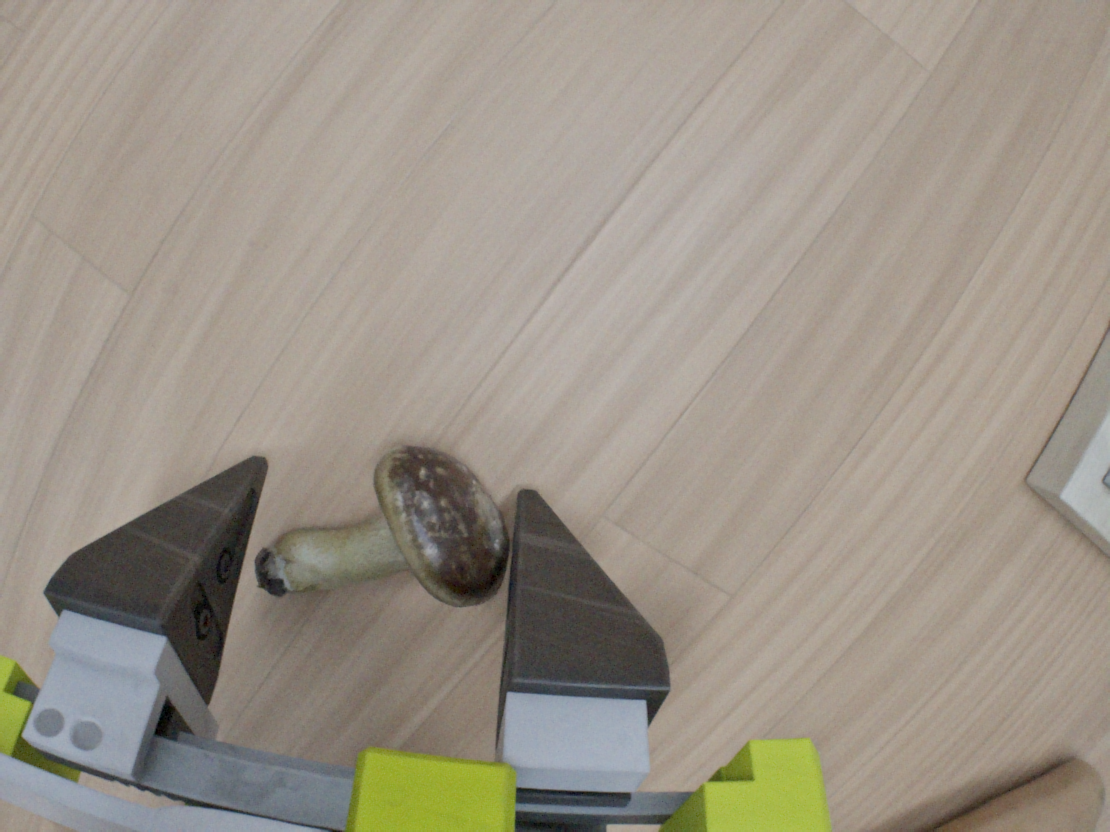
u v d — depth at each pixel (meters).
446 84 0.154
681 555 0.175
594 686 0.108
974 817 0.183
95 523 0.165
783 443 0.172
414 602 0.173
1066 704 0.197
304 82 0.152
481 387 0.166
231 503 0.139
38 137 0.148
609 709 0.109
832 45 0.157
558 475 0.170
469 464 0.168
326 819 0.092
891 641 0.185
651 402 0.169
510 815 0.087
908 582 0.182
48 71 0.145
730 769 0.110
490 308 0.163
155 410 0.162
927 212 0.165
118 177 0.152
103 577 0.108
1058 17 0.158
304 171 0.155
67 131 0.148
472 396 0.166
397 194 0.158
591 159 0.159
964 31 0.158
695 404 0.169
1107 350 0.170
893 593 0.182
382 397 0.165
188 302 0.158
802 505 0.175
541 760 0.100
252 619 0.172
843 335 0.169
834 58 0.158
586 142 0.158
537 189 0.159
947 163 0.163
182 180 0.153
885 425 0.173
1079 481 0.161
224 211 0.155
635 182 0.160
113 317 0.157
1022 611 0.187
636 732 0.106
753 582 0.178
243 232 0.156
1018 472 0.179
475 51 0.153
